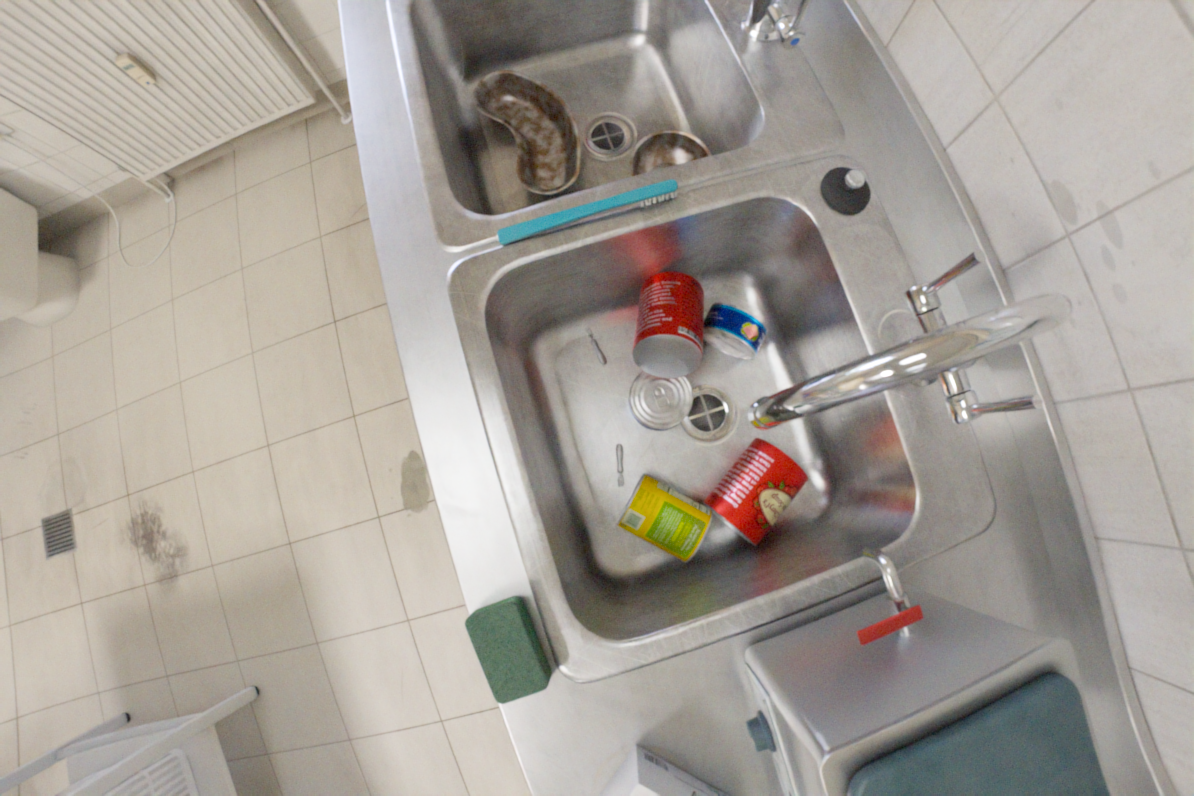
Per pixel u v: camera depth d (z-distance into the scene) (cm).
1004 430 51.2
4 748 124.9
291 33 124.1
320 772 125.6
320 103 153.8
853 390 28.8
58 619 131.0
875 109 56.5
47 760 105.3
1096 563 43.1
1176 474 33.9
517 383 59.8
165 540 135.6
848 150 56.2
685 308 63.2
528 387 66.2
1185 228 28.7
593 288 65.7
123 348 145.1
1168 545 35.7
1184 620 35.5
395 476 139.2
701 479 70.2
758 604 48.4
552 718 46.9
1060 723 25.1
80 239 151.7
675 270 68.3
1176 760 39.0
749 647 46.2
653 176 55.2
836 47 58.6
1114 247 34.6
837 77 57.9
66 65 95.7
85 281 149.1
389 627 132.8
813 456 70.3
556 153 77.6
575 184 76.9
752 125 60.3
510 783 126.2
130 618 131.5
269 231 150.8
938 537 49.2
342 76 147.2
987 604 48.3
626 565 68.3
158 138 124.5
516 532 49.4
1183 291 30.1
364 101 57.4
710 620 48.2
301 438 140.7
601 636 48.3
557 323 72.2
